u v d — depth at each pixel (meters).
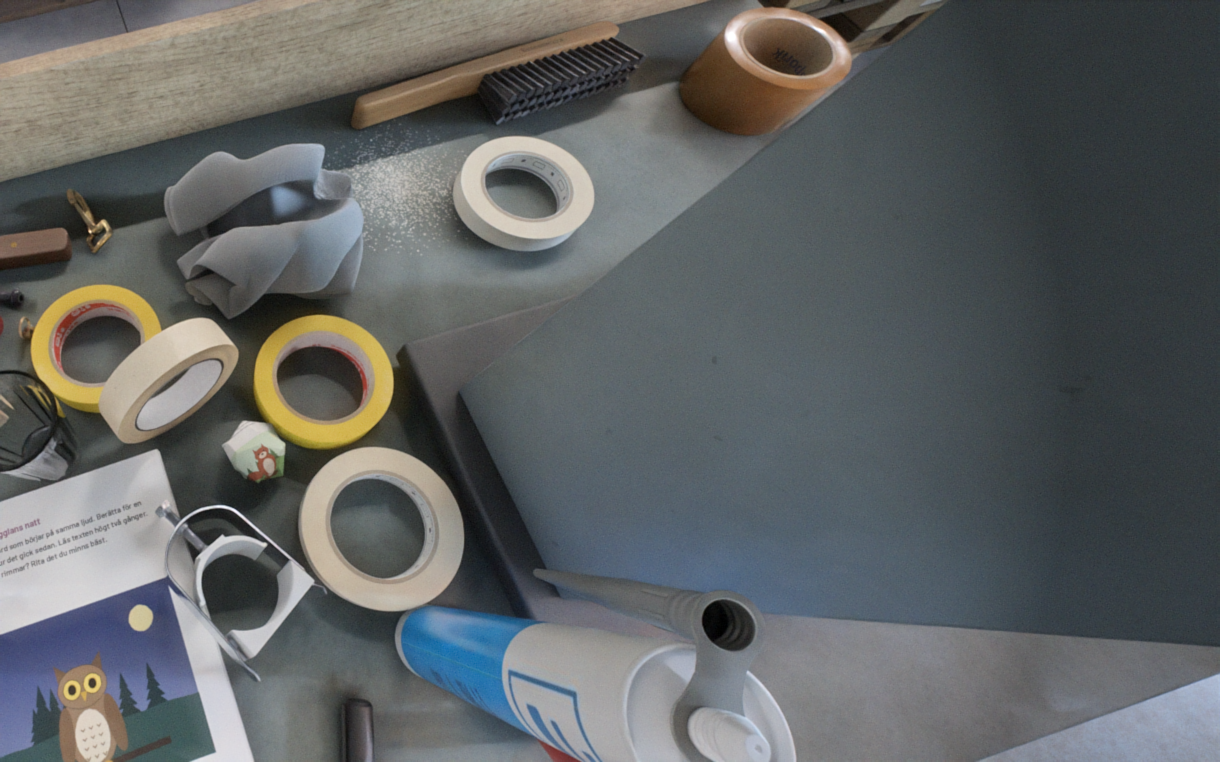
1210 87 0.097
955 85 0.125
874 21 1.095
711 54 0.475
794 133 0.157
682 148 0.485
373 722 0.339
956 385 0.139
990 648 0.339
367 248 0.462
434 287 0.446
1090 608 0.127
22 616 0.362
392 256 0.458
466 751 0.332
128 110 0.470
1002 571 0.140
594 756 0.168
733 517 0.208
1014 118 0.118
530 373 0.300
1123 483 0.118
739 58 0.454
